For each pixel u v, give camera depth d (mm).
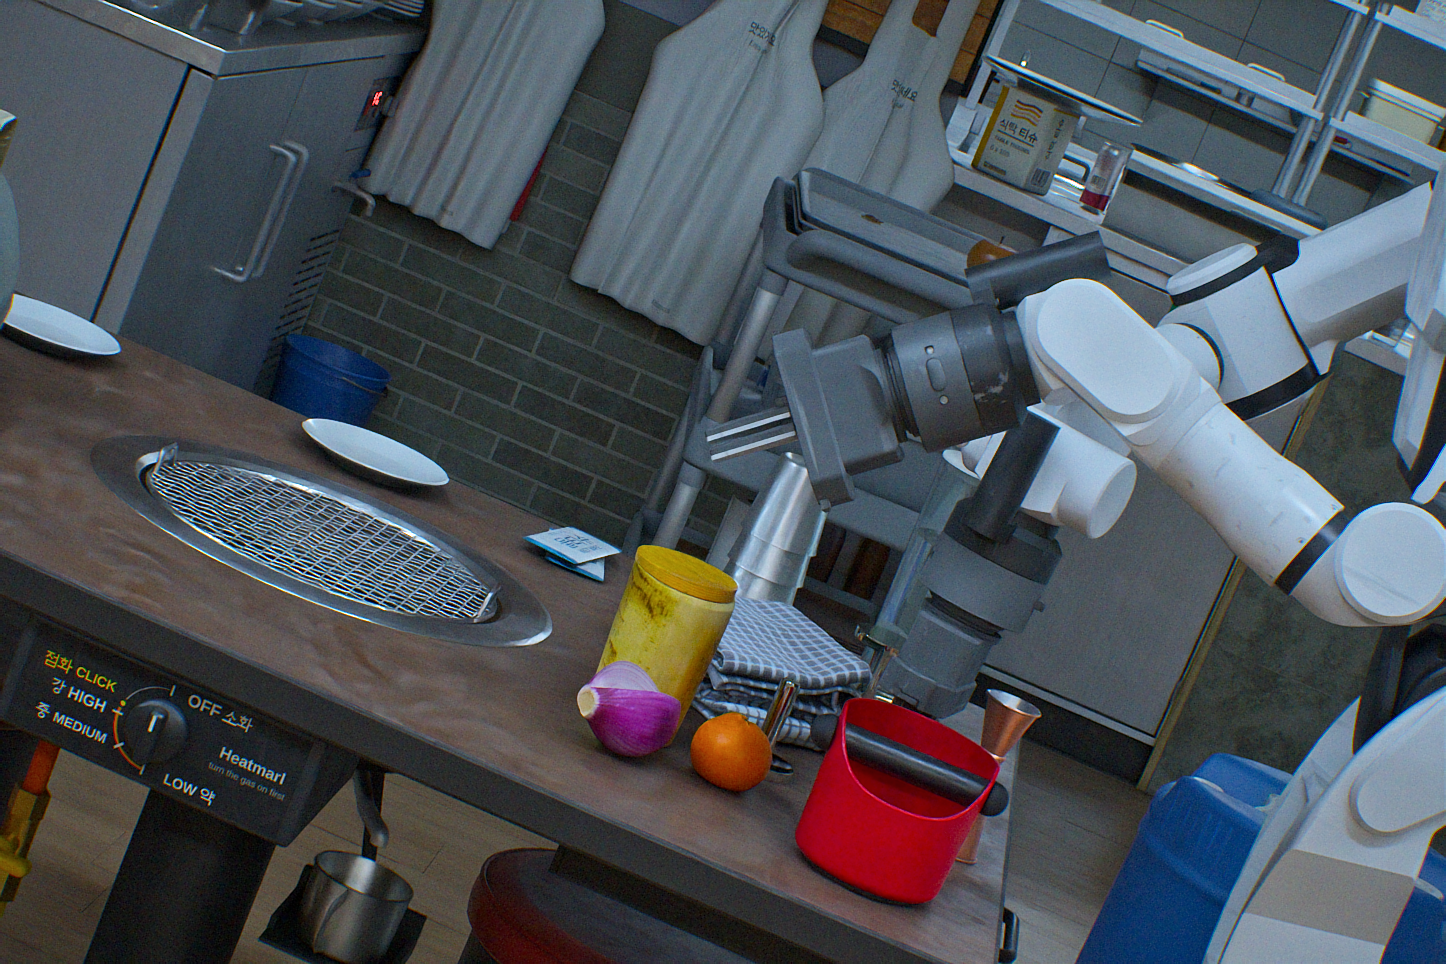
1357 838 2368
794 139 6090
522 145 6146
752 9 6057
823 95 6115
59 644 2310
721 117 6084
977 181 6141
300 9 5338
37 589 2298
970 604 2452
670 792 2387
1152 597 6237
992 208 6443
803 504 2896
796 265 4833
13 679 2318
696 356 6273
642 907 2488
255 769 2305
